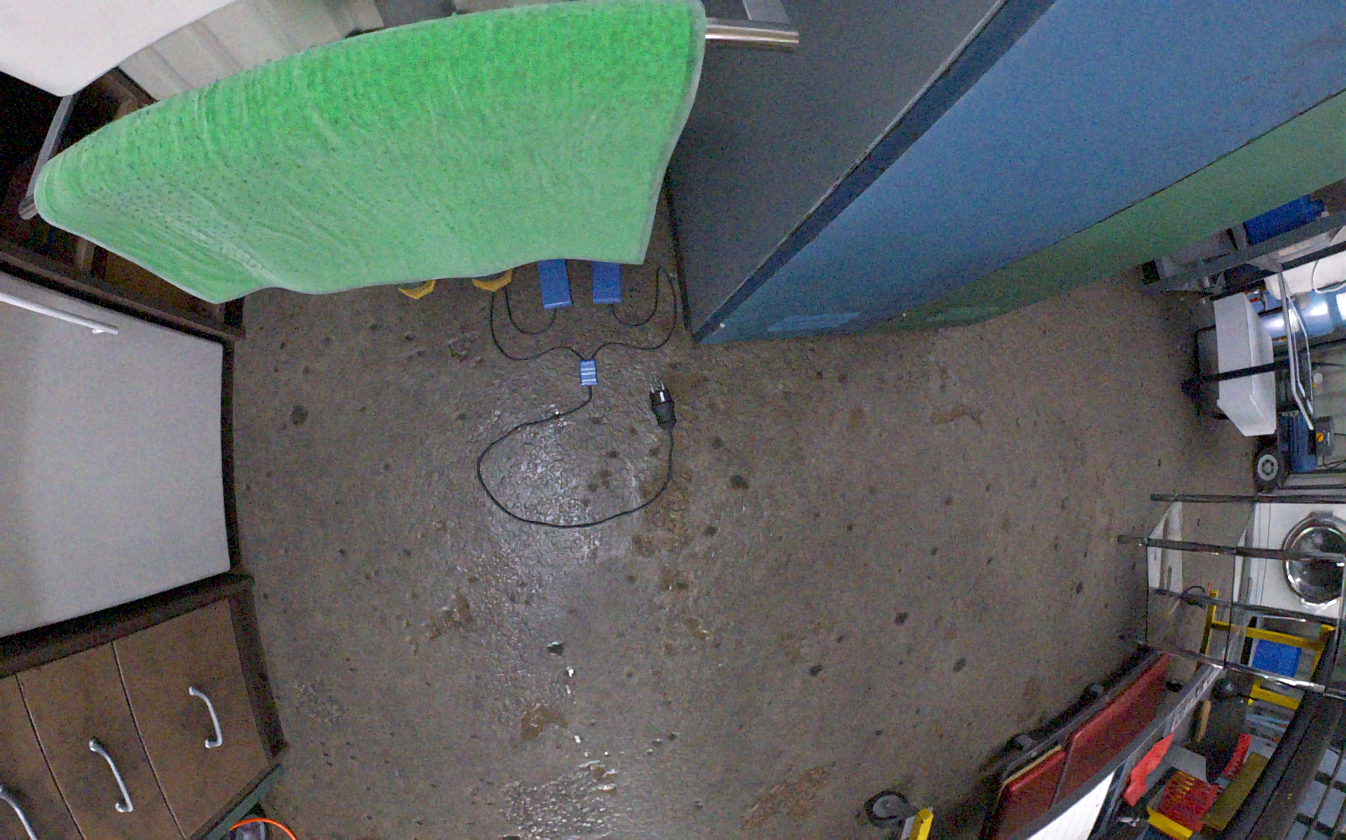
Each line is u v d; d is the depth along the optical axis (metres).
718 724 0.727
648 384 0.823
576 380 0.824
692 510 0.790
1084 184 0.210
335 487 0.793
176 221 0.217
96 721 0.298
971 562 0.767
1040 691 0.704
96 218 0.181
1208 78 0.071
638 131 0.203
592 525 0.782
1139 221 0.247
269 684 0.726
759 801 0.694
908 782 0.686
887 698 0.725
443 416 0.813
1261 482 0.693
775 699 0.733
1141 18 0.070
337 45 0.146
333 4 0.487
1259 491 0.741
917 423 0.812
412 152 0.197
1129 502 0.774
